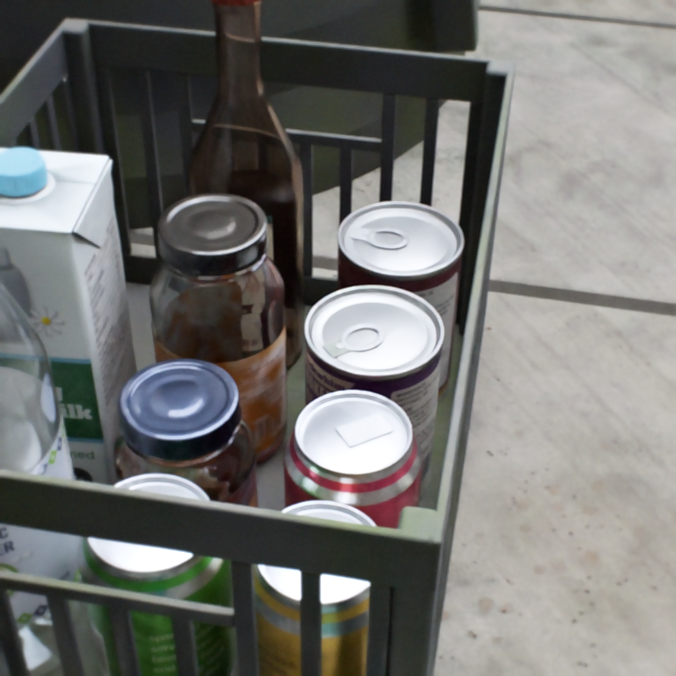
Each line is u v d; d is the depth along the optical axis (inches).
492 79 25.86
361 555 15.93
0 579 17.92
